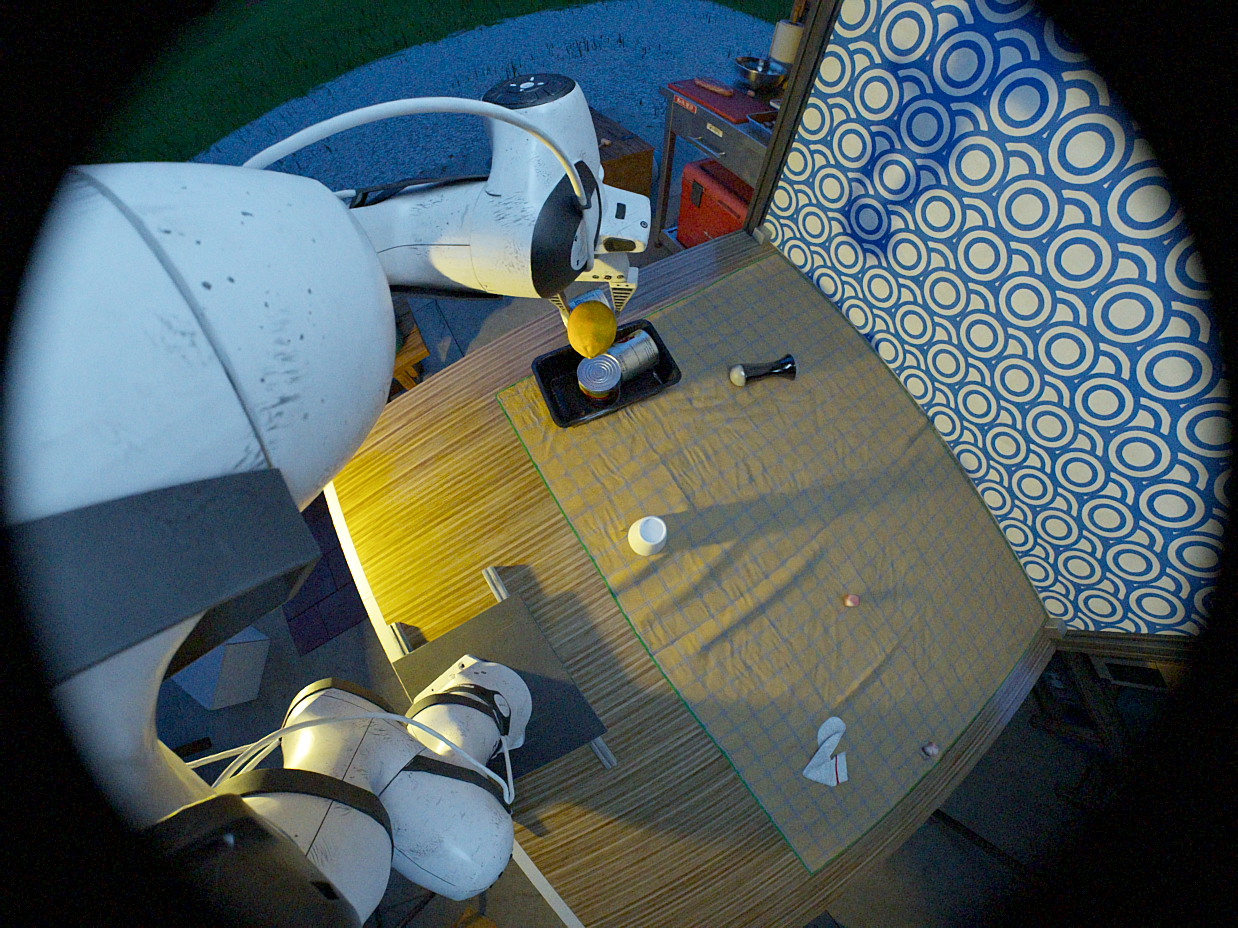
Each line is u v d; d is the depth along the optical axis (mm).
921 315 668
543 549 693
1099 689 768
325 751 205
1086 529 482
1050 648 585
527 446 756
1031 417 528
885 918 836
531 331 845
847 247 745
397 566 677
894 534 693
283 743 231
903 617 637
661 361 768
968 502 711
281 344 63
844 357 829
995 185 397
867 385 806
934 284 601
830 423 773
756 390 797
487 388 799
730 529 703
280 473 67
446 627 643
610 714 597
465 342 1671
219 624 84
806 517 709
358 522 704
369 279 89
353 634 1255
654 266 910
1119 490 404
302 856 58
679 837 513
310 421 75
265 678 1164
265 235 58
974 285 525
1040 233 375
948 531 691
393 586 665
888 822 495
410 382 1276
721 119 972
